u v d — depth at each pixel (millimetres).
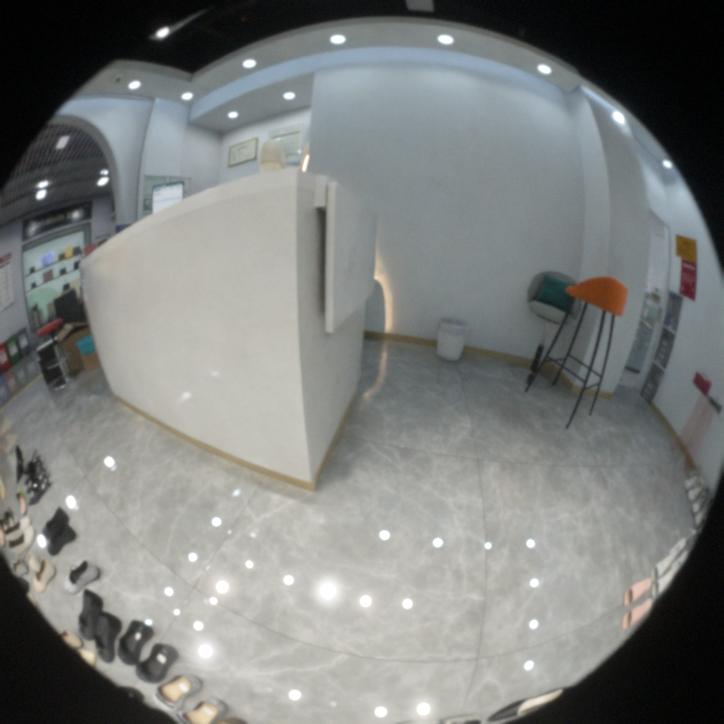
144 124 811
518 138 868
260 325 493
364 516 692
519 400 1265
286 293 443
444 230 1472
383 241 1640
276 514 679
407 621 377
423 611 398
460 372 1559
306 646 311
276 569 512
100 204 2715
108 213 3097
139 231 458
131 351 727
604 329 1049
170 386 722
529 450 901
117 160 836
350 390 1083
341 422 1039
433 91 854
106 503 525
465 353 1849
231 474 800
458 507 700
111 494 569
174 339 601
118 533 447
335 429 925
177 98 792
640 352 1608
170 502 636
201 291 495
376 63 767
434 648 287
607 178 508
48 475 454
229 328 521
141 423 961
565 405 1199
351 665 264
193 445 899
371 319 1905
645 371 1176
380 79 883
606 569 262
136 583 325
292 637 331
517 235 1300
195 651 211
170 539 513
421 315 1831
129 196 1207
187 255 458
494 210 1273
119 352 775
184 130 1312
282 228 382
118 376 888
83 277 663
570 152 705
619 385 1440
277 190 347
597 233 872
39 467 423
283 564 529
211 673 161
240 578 466
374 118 1131
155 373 723
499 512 654
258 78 954
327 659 279
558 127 607
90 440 764
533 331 1584
